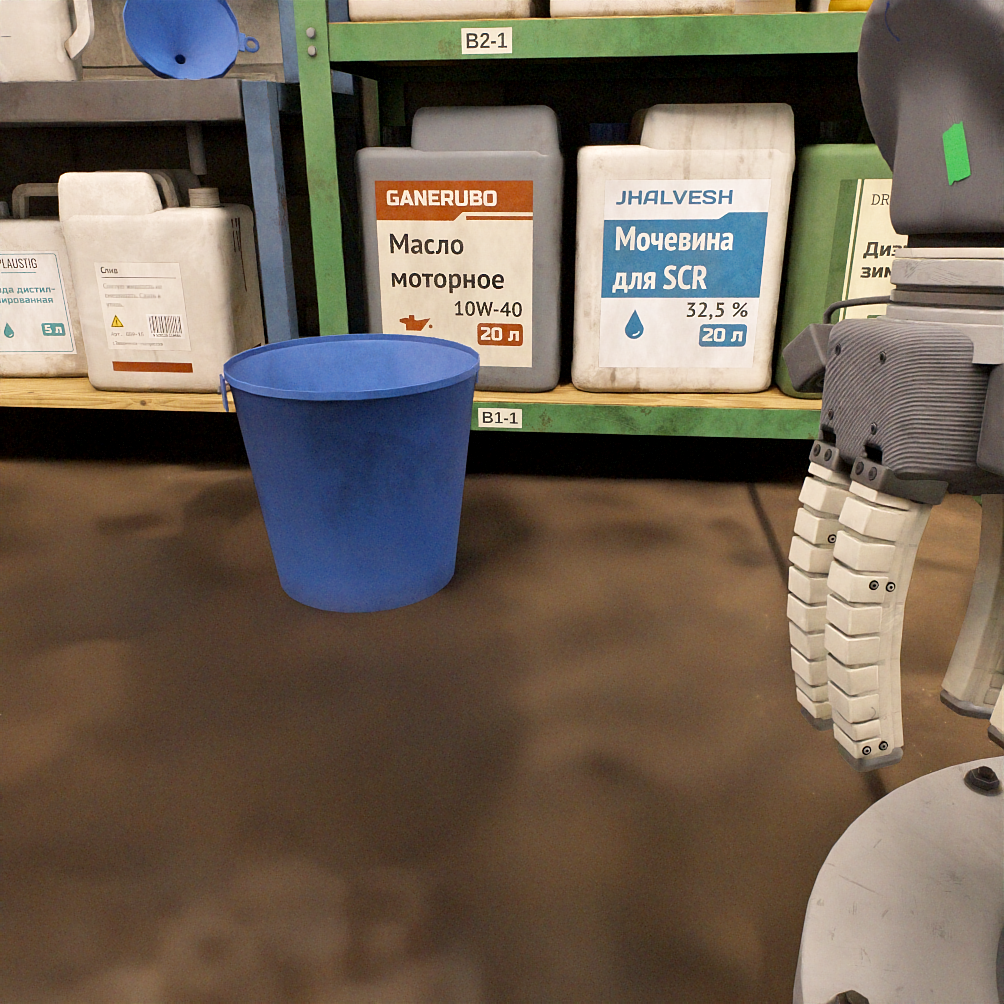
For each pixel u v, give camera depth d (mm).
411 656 902
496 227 1219
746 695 835
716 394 1291
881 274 1187
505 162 1185
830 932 529
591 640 929
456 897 615
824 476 331
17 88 1168
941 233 294
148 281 1270
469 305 1265
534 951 574
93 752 764
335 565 958
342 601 980
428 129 1190
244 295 1364
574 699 831
